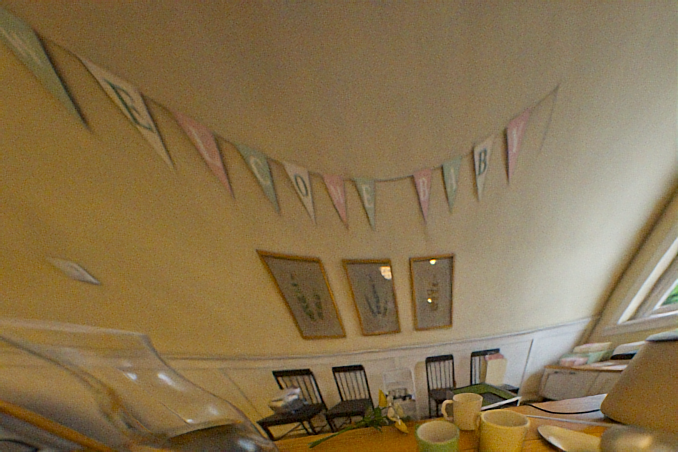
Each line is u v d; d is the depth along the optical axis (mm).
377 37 1188
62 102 1224
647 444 231
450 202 1391
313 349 1698
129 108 1218
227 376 1740
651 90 1421
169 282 1459
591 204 1553
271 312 1545
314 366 1768
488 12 1219
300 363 1730
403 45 1202
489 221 1468
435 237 1451
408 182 1334
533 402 2276
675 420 312
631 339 1748
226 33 1165
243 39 1168
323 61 1190
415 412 2017
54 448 1912
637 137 1477
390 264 1460
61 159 1287
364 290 1523
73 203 1339
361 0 1163
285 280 1457
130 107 1217
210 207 1325
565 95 1346
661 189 1610
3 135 1273
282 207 1326
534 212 1500
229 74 1191
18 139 1274
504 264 1596
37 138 1269
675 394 309
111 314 1532
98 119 1240
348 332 1662
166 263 1421
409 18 1187
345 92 1216
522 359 2039
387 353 1783
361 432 471
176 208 1330
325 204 1330
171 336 1592
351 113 1235
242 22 1159
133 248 1397
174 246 1389
